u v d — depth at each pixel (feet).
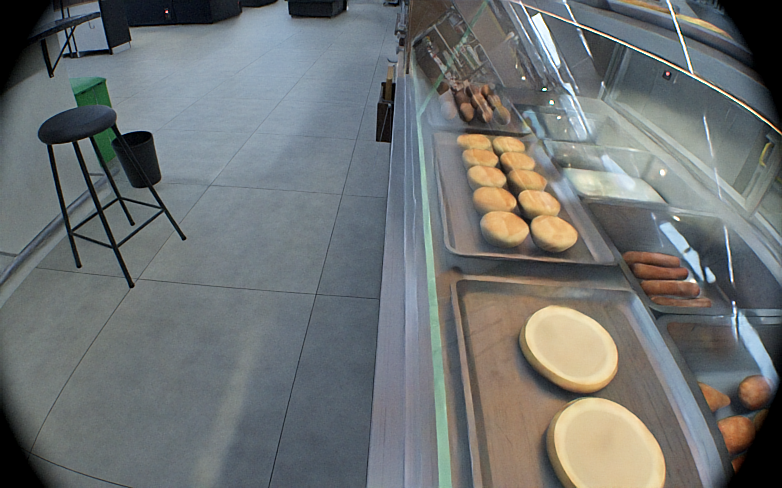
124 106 11.053
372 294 5.372
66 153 5.785
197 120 10.186
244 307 5.035
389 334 1.247
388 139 5.449
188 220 6.495
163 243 5.965
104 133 7.786
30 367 3.952
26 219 5.055
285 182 7.711
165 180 7.536
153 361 4.263
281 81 13.474
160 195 7.082
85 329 4.508
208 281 5.369
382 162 8.697
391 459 0.933
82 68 15.308
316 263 5.820
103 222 4.594
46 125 4.016
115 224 6.283
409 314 1.270
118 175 7.628
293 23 25.369
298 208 6.988
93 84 7.131
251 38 20.325
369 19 28.700
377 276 5.673
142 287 5.175
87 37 16.732
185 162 8.189
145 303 4.950
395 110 2.986
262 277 5.506
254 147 8.940
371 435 0.981
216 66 15.055
